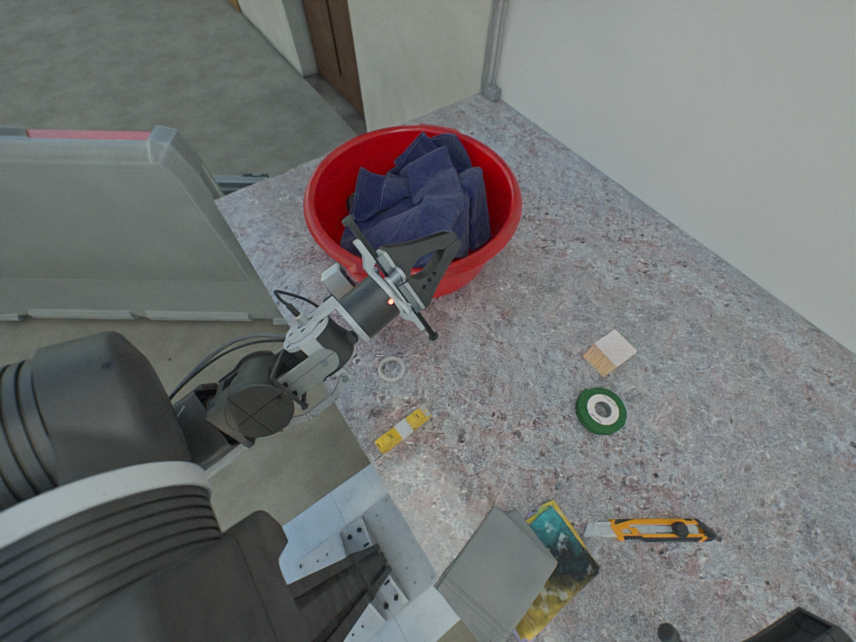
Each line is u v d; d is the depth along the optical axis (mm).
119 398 173
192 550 161
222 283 1302
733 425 580
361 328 375
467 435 567
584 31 740
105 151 754
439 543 497
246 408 347
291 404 362
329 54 2229
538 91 902
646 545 498
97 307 1461
